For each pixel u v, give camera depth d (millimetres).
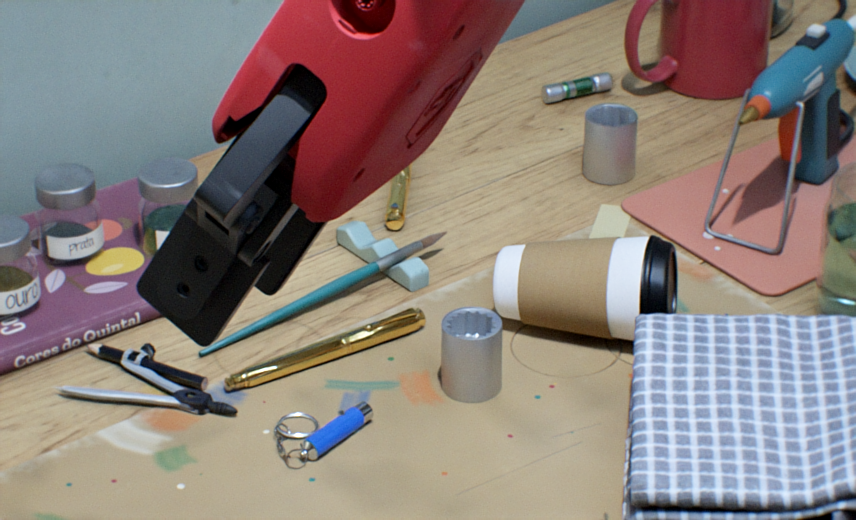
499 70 1705
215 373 1364
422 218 1518
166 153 1600
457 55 675
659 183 1554
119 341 1396
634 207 1520
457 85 710
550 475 1272
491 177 1565
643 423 1207
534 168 1575
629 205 1523
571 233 1499
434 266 1466
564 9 1798
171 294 730
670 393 1225
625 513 1206
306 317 1416
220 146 1630
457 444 1298
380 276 1456
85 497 1261
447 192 1548
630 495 1187
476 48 690
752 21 1631
